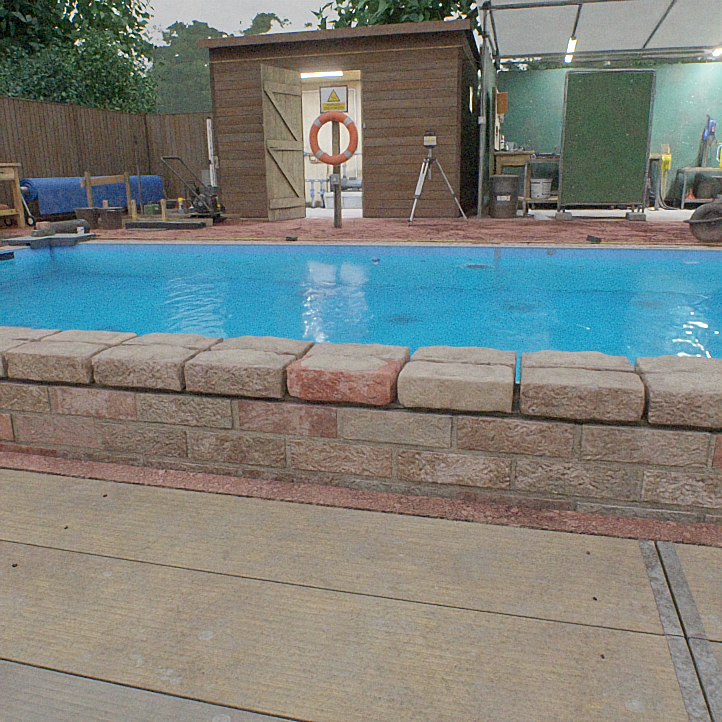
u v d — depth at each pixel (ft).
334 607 3.334
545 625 3.165
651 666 2.880
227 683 2.840
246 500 4.452
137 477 4.823
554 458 4.175
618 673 2.846
